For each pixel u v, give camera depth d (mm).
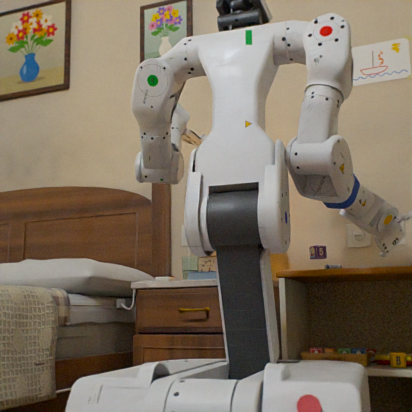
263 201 1248
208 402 947
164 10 2444
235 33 1420
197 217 1269
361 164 2037
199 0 2408
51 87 2600
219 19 1477
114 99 2485
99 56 2554
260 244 1268
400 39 2061
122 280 1926
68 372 1581
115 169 2422
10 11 2769
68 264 1800
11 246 2495
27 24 2720
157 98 1482
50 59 2634
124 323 1948
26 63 2683
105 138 2468
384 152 2014
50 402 1501
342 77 1287
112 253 2301
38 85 2634
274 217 1217
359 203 1433
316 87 1301
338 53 1286
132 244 2274
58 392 1523
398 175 1983
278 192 1237
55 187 2462
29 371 1429
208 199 1298
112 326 1875
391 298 1904
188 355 1749
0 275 1876
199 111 2319
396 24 2077
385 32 2087
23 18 2735
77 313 1688
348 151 1307
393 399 1851
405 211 1954
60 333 1606
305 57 1380
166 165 1607
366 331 1915
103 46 2555
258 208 1244
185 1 2412
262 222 1237
